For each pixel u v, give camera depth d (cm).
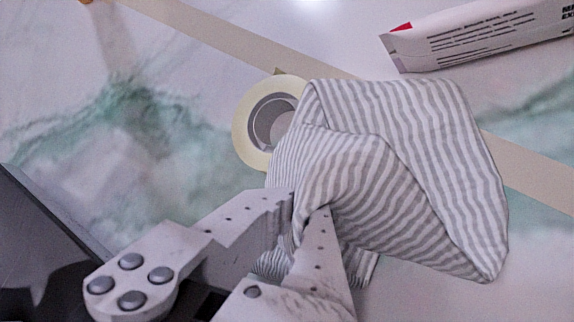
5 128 38.7
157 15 34.1
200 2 32.6
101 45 36.0
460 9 20.1
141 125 32.3
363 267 22.4
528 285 20.4
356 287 22.7
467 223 21.6
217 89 30.2
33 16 40.7
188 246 12.9
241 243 15.4
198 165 29.4
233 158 28.4
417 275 22.4
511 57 22.9
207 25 31.8
